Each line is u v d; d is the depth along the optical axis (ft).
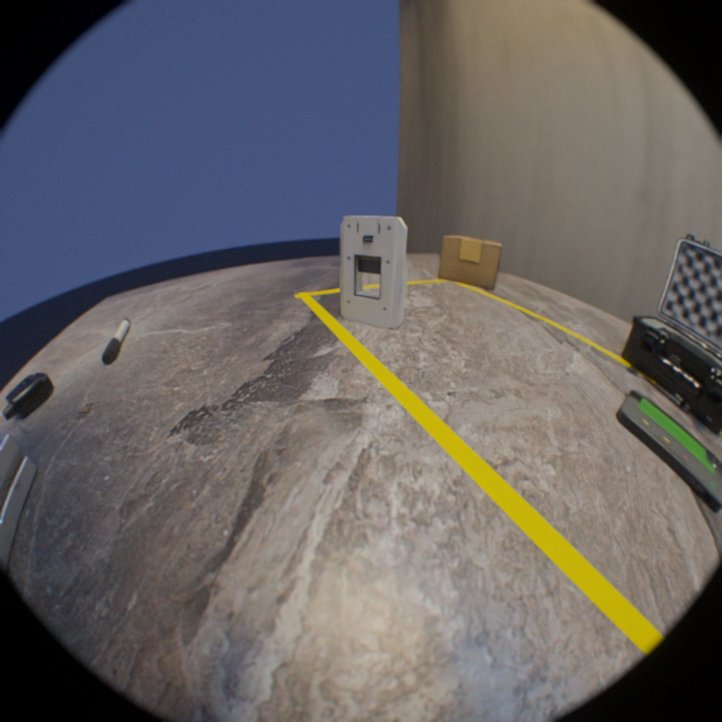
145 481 0.327
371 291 1.411
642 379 0.624
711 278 0.388
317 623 0.186
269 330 0.928
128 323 0.938
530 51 1.036
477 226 2.979
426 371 0.704
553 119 1.410
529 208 2.204
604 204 1.396
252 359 0.740
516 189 2.253
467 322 1.047
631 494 0.264
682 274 0.588
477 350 0.821
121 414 0.464
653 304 1.219
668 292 0.701
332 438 0.485
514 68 1.360
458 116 2.448
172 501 0.310
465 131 2.486
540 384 0.639
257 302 1.232
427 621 0.186
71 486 0.244
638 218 1.124
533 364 0.741
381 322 0.953
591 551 0.207
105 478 0.299
